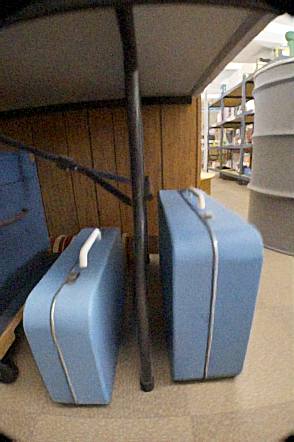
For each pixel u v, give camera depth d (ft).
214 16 1.046
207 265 1.154
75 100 2.749
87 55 1.506
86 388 1.234
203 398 1.393
